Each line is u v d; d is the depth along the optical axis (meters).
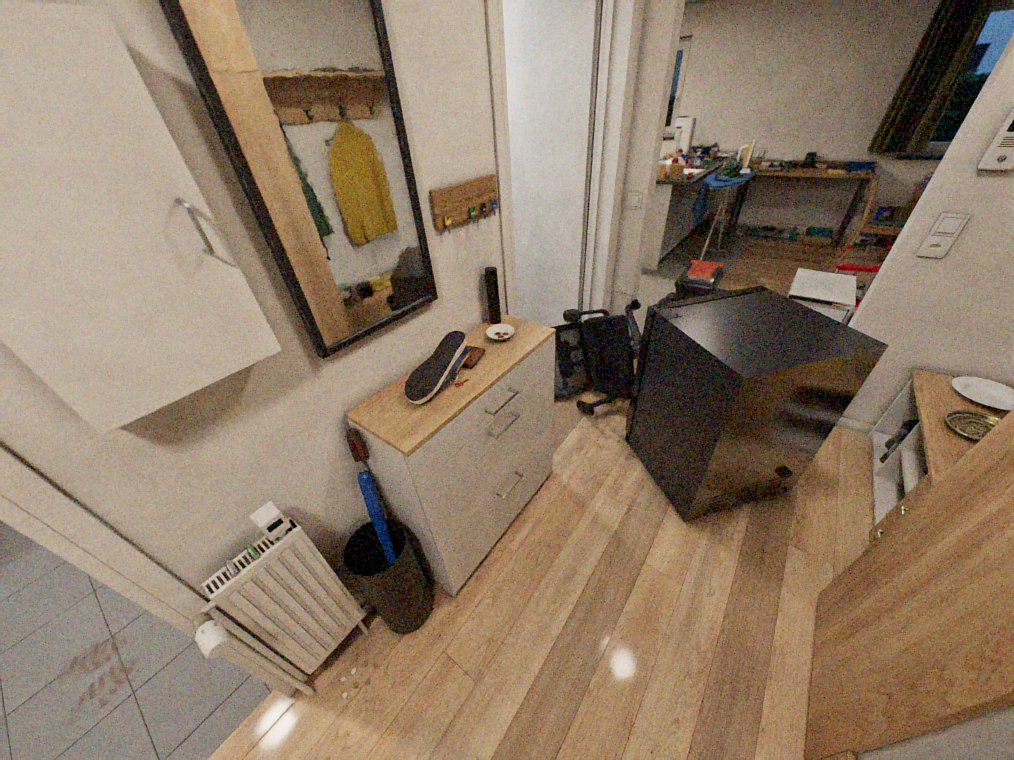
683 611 1.412
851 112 4.134
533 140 2.145
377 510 1.202
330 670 1.329
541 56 1.890
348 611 1.233
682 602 1.437
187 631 0.903
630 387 2.035
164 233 0.586
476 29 1.017
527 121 2.110
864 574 1.121
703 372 1.366
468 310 1.381
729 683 1.232
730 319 1.486
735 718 1.162
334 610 1.174
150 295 0.596
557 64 1.864
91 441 0.659
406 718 1.211
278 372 0.888
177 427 0.758
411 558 1.242
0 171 0.449
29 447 0.601
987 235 1.442
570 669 1.289
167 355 0.639
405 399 1.114
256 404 0.871
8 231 0.468
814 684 1.149
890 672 0.847
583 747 1.131
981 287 1.523
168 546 0.818
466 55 1.018
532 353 1.315
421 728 1.189
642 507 1.778
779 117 4.496
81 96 0.479
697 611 1.409
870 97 3.998
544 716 1.195
